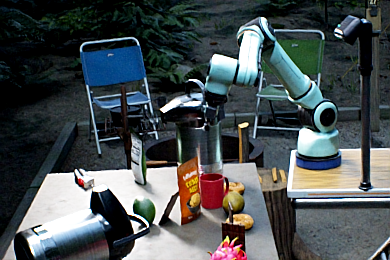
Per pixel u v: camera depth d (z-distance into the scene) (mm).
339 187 2676
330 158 2859
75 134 7113
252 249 2287
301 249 4322
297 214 5066
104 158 6481
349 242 4588
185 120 2775
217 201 2615
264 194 4156
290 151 6378
